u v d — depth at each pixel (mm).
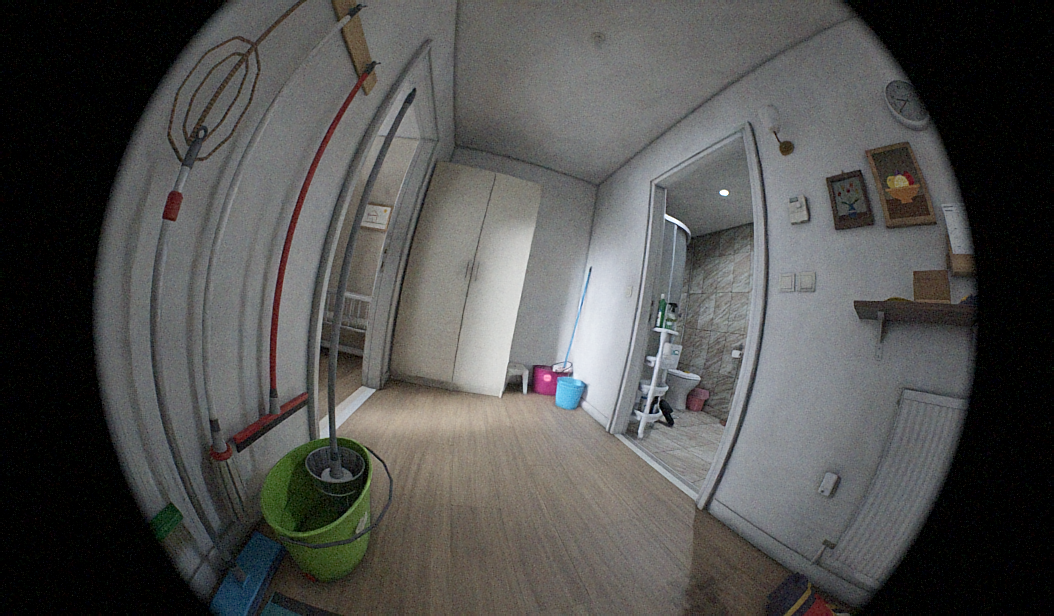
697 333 3041
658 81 1196
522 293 2771
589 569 561
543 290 2828
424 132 1589
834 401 480
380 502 676
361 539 421
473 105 1812
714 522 749
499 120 2011
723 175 1779
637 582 489
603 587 480
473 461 1145
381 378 1728
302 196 490
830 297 564
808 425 559
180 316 175
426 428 1356
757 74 720
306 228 613
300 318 679
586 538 717
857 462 300
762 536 519
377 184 2310
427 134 1617
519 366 2615
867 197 342
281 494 359
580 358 2631
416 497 774
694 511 855
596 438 1682
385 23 428
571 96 1576
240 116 168
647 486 1098
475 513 777
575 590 470
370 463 581
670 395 2785
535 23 920
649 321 1839
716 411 2456
